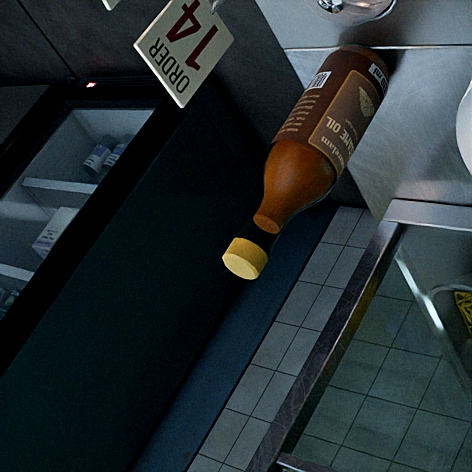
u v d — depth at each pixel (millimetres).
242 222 2486
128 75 2570
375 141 777
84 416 2095
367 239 2413
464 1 581
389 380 2055
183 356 2357
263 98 2310
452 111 686
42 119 2522
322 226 2539
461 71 642
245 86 2306
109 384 2150
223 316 2485
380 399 2030
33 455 1978
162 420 2324
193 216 2321
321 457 1999
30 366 1945
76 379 2061
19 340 1912
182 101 568
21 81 2975
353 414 2039
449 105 682
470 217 771
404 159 776
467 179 750
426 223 793
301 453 2034
